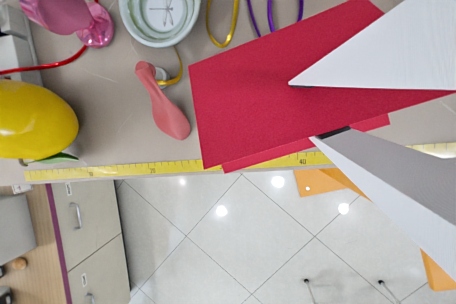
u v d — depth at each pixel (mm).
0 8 234
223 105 132
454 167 57
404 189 56
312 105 113
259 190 1150
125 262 1274
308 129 106
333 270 1139
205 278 1284
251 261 1215
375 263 1096
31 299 918
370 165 71
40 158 221
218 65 152
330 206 1096
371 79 50
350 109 105
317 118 108
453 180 53
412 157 66
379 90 106
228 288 1265
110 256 1155
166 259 1314
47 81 263
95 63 249
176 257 1299
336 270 1136
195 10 197
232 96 133
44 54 259
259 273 1217
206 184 1199
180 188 1231
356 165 74
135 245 1340
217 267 1259
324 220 1111
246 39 216
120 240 1242
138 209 1300
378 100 103
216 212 1212
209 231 1236
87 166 270
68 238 920
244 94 131
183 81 233
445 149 198
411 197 53
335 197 1085
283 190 1127
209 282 1282
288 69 130
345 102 108
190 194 1225
